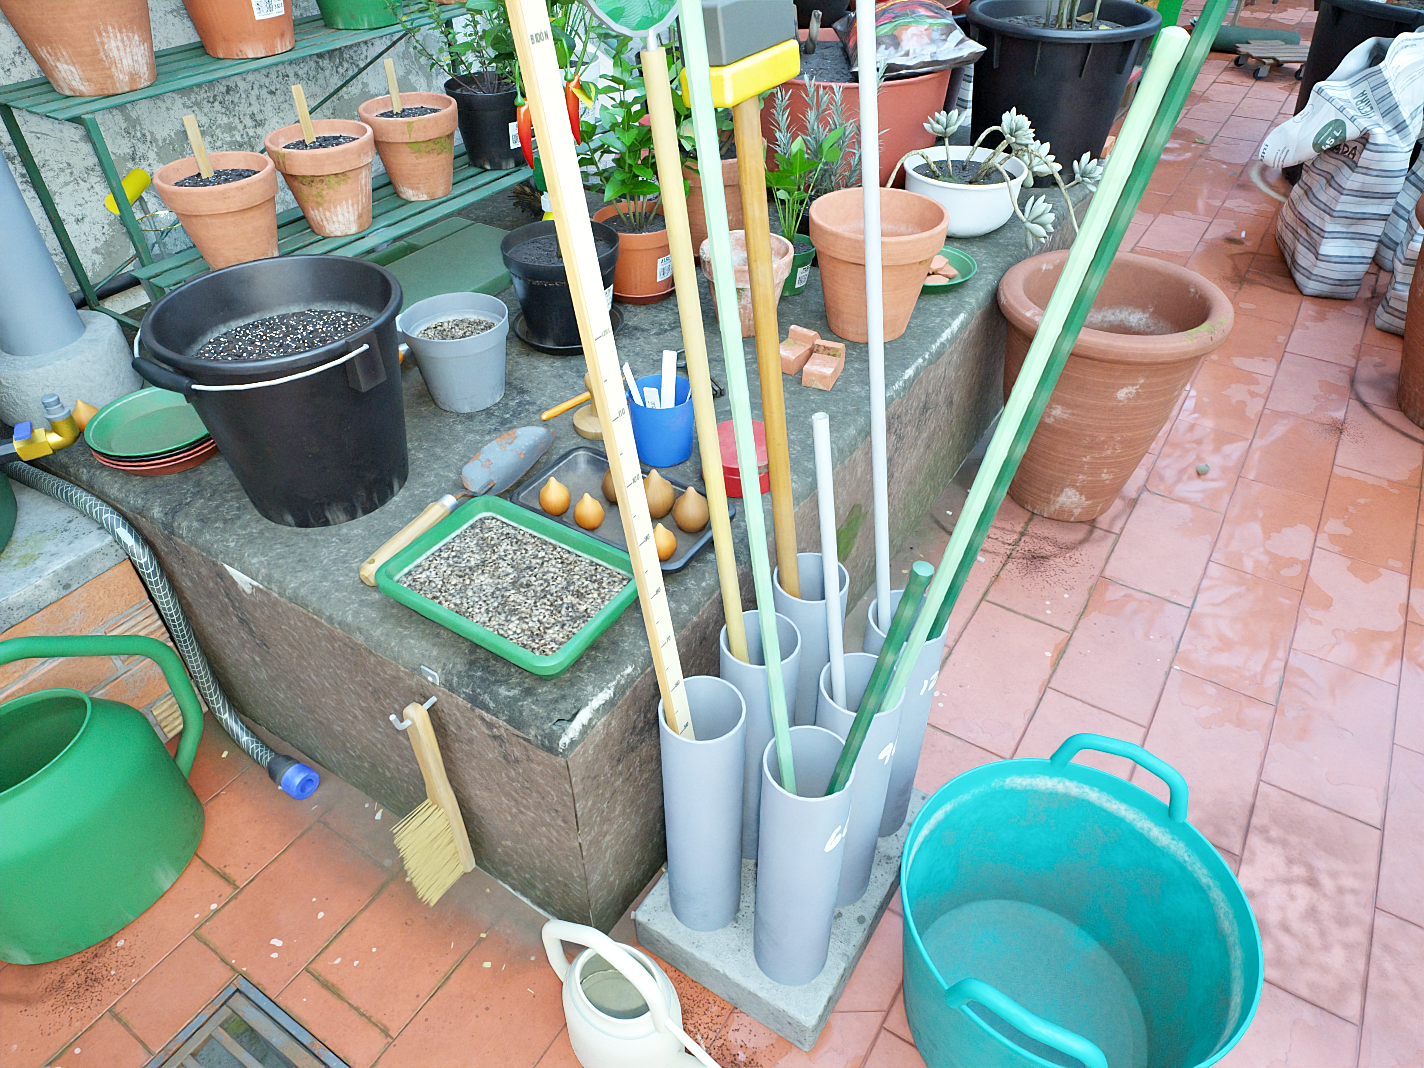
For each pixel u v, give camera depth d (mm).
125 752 1067
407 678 963
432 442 1224
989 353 1712
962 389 1636
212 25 1288
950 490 1767
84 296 1400
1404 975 1067
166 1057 1008
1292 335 2225
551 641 892
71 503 1148
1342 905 1131
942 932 1106
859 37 666
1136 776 1275
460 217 1817
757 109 736
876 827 985
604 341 667
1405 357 1915
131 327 1372
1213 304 1478
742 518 1099
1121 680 1406
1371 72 2145
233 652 1228
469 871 1096
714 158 545
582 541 982
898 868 1099
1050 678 1412
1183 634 1478
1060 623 1499
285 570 1035
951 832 1028
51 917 1043
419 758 971
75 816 1012
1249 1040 1014
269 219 1193
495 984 1065
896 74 1671
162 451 1134
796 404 1290
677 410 1125
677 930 1039
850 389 1319
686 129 1431
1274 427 1926
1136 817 986
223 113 1542
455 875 1086
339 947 1100
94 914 1075
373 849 1196
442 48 1445
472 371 1232
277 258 1101
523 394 1314
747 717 943
